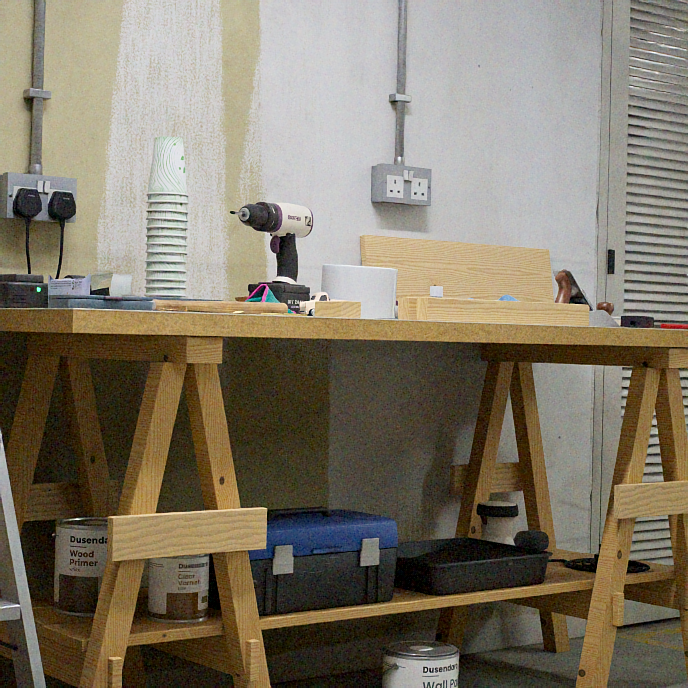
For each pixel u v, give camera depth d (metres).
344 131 3.381
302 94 3.306
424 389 3.541
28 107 2.899
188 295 3.132
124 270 3.036
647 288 4.035
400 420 3.497
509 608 3.727
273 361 3.269
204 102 3.148
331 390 3.369
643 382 3.185
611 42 3.930
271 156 3.257
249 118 3.220
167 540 2.433
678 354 3.181
